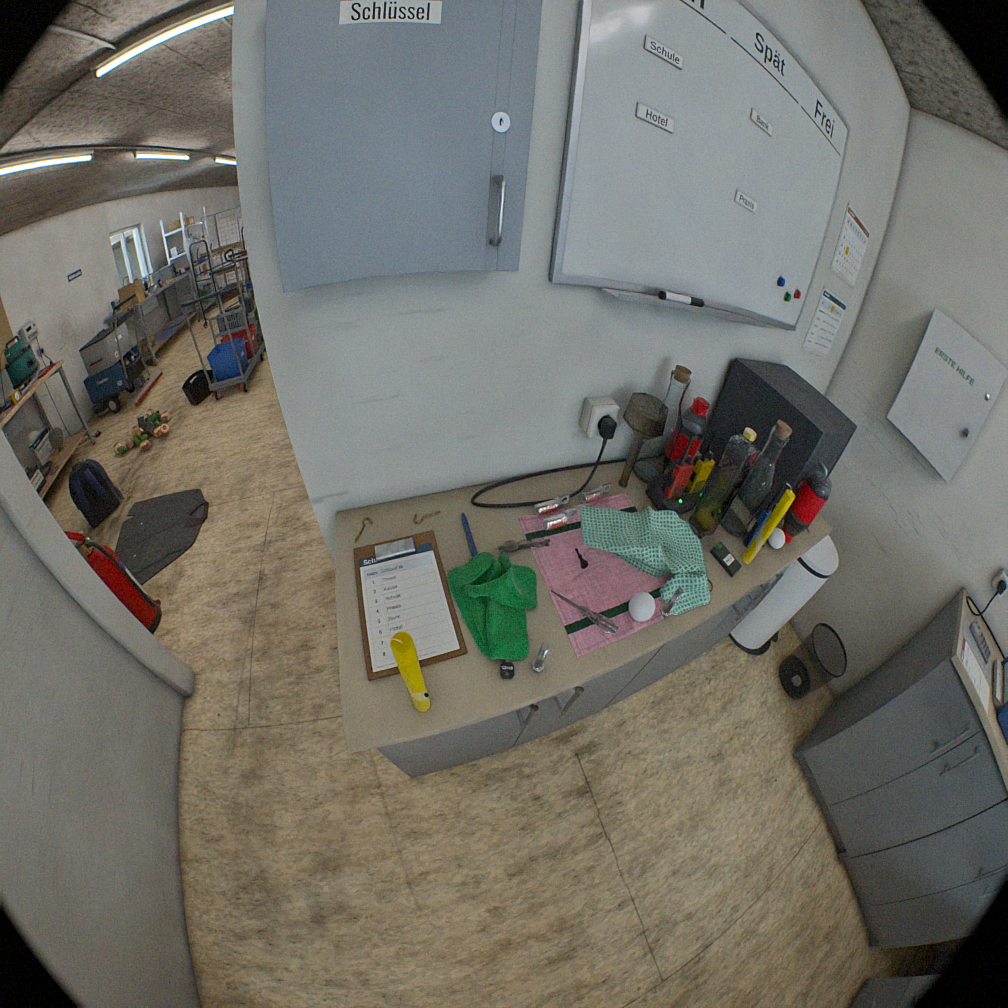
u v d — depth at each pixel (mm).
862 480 1012
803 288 698
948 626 488
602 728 1159
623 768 1053
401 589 601
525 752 1095
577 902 736
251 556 1521
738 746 1065
